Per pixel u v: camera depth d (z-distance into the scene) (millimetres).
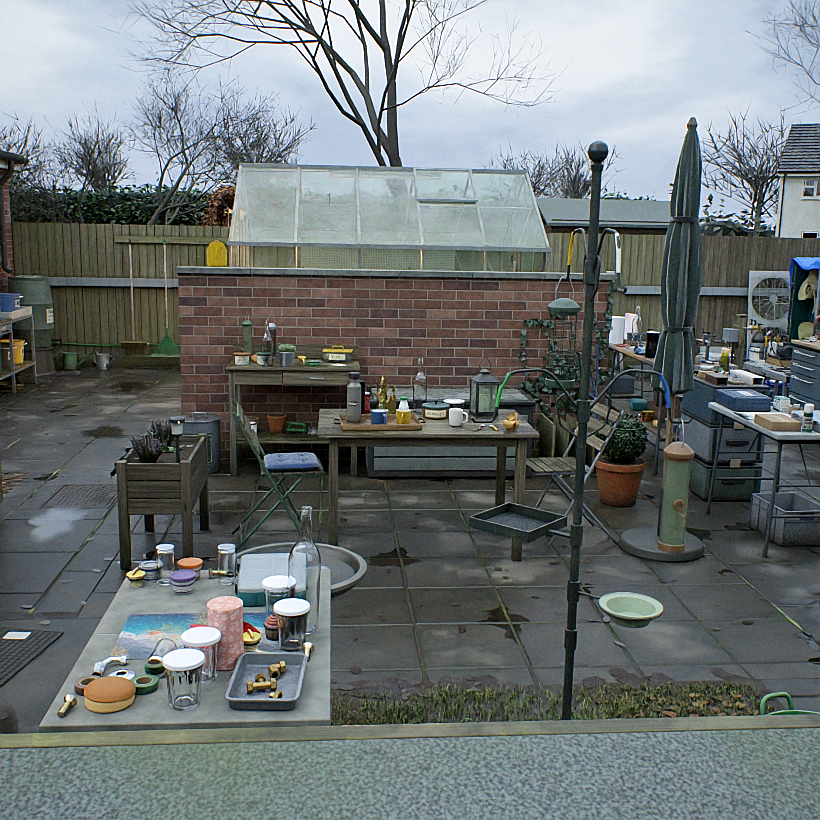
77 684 2079
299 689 2049
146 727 1961
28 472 6935
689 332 5290
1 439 7985
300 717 1995
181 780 536
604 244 12296
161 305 11980
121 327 11992
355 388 5250
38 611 4478
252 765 548
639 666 4035
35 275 11303
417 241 12091
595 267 2381
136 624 2438
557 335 7479
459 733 579
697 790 543
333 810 519
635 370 2462
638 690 3782
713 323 12620
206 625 2390
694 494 6722
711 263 12458
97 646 2310
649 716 3621
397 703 3681
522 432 5147
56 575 4937
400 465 6931
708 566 5268
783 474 7337
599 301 7456
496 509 2742
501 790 537
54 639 4156
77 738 563
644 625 2426
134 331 12021
